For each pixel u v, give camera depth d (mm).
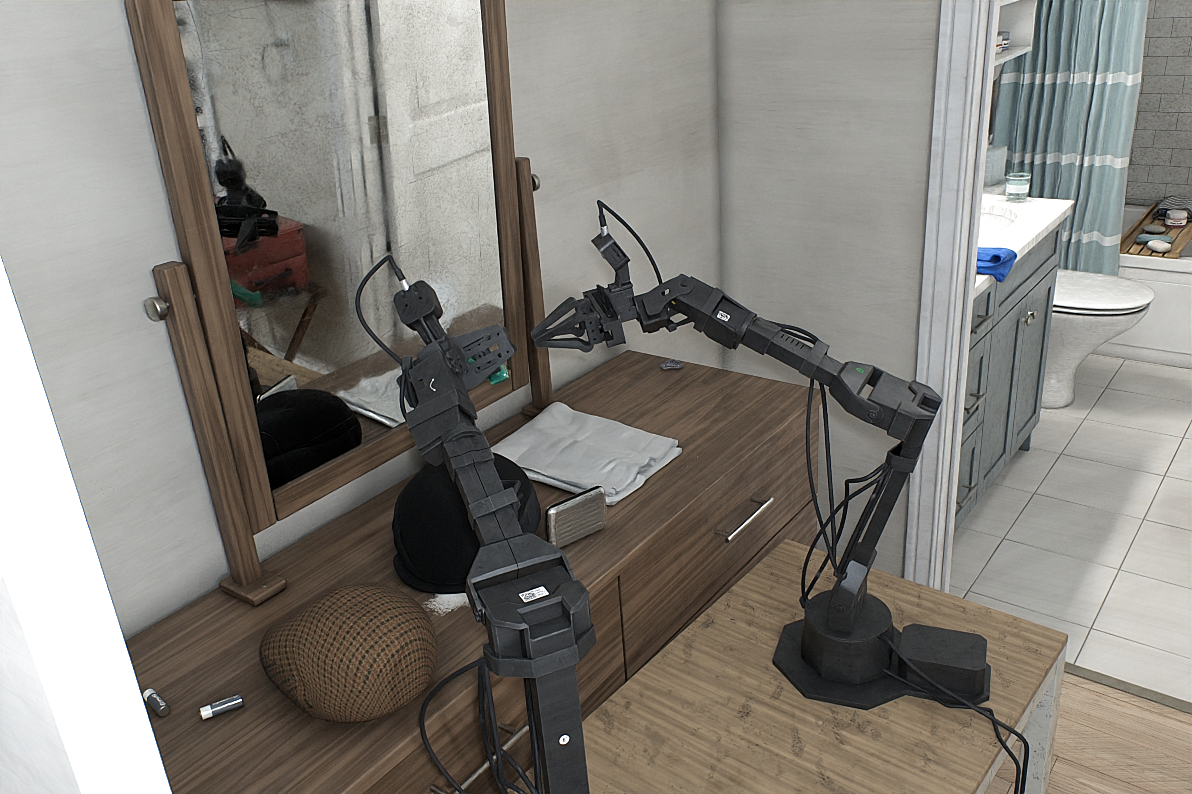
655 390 2065
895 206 2259
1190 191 4458
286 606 1464
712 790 1302
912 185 2218
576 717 970
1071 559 2894
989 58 2074
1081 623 2636
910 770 1311
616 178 2163
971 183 2172
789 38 2265
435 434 1092
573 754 983
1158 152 4476
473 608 977
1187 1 4220
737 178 2473
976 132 2132
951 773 1302
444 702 1252
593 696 1538
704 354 2614
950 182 2158
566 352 2140
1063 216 3043
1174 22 4272
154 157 1341
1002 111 4009
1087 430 3590
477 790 1347
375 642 1195
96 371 1335
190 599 1517
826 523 1382
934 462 2425
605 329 1316
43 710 415
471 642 1356
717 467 1749
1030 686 1436
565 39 1946
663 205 2327
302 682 1213
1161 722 2307
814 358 1332
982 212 3188
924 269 2254
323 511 1689
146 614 1463
